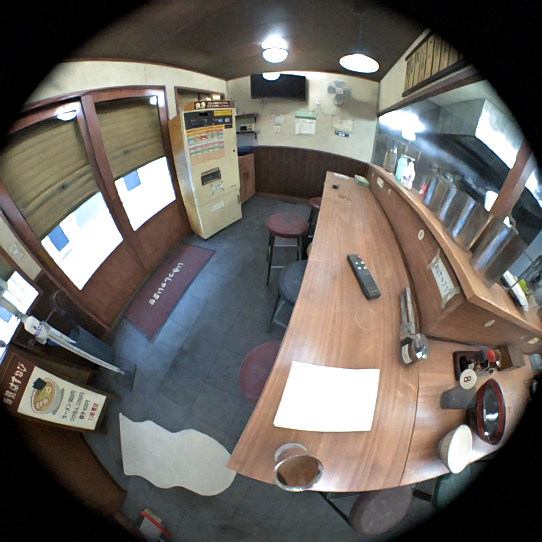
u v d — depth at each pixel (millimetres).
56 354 400
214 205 1708
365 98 893
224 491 324
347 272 476
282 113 1514
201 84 921
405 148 1124
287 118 1561
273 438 199
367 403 213
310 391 265
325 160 1895
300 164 2095
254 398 462
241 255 1744
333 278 462
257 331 1200
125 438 430
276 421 222
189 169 1214
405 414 171
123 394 704
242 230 2050
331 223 662
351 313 384
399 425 158
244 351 1095
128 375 794
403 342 303
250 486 372
